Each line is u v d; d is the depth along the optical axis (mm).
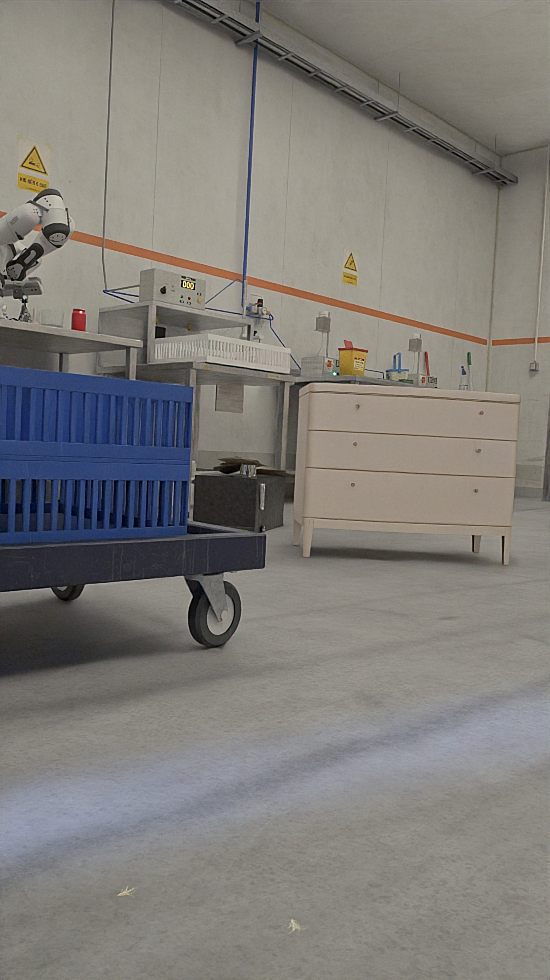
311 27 5408
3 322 3302
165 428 1433
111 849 720
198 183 4955
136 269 4675
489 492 2741
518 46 5508
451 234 7050
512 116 6656
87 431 1245
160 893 653
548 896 677
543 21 5170
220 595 1441
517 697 1244
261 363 4437
